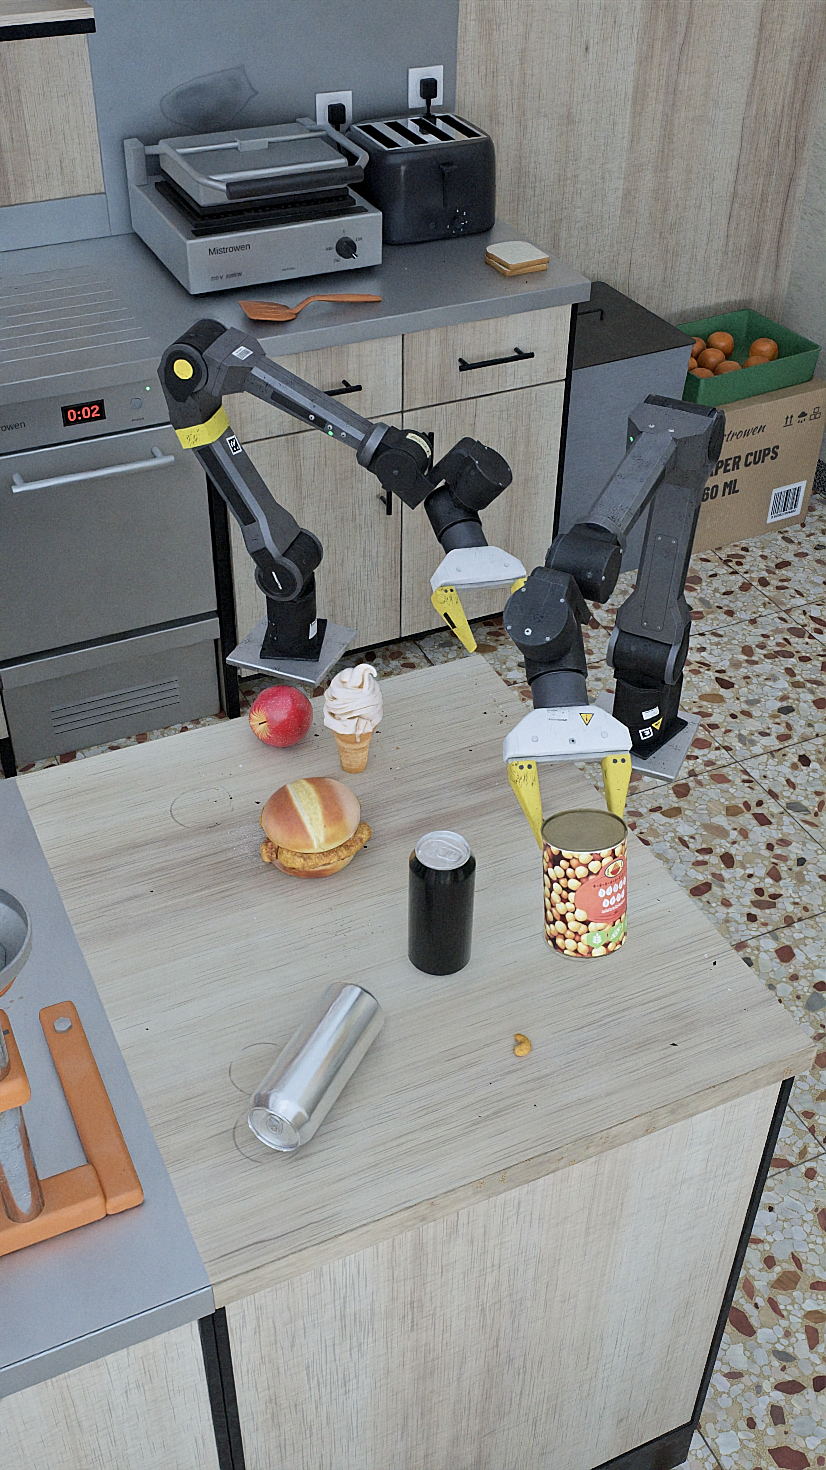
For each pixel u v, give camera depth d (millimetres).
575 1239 1484
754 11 3488
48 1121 1346
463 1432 1639
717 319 3858
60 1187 1257
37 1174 1219
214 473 1777
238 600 3071
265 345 2731
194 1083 1382
